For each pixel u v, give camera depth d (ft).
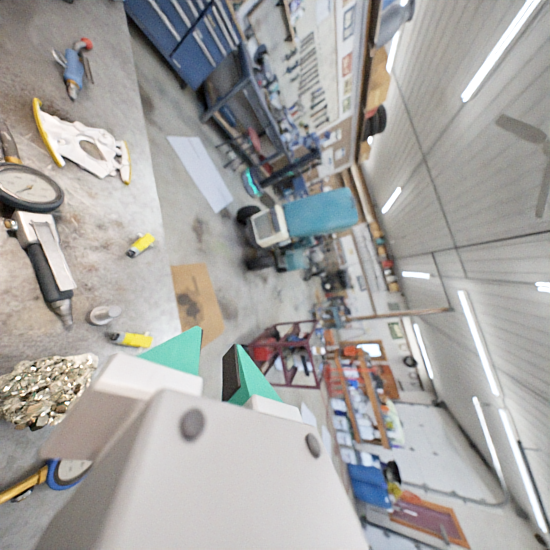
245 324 6.884
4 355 0.659
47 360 0.654
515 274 8.339
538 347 8.288
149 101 5.339
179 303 4.492
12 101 0.844
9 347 0.672
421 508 14.082
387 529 13.099
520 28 5.671
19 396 0.580
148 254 1.253
